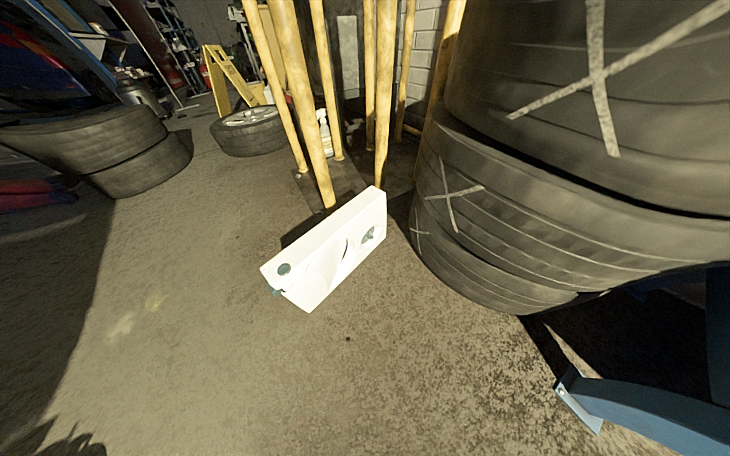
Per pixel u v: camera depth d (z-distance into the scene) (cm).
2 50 255.4
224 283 48.0
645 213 13.3
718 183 9.9
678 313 34.9
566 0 10.6
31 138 51.7
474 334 37.5
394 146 101.4
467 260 33.5
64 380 30.8
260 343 37.8
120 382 30.7
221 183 84.0
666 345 31.0
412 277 47.7
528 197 18.7
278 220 64.6
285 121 66.8
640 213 13.4
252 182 82.9
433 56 73.2
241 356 35.9
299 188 76.9
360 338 38.3
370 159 91.7
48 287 46.2
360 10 62.0
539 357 33.0
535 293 27.9
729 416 16.3
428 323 39.8
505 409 28.0
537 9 12.1
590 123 12.5
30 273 50.0
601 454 22.5
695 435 16.5
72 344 35.4
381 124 45.8
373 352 36.4
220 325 40.3
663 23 8.4
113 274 49.7
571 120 13.4
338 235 35.4
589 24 10.0
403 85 81.6
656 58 8.9
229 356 35.8
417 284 46.3
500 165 20.0
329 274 40.5
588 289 22.0
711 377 18.4
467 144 23.5
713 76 8.3
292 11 23.0
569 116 13.4
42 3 178.6
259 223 63.9
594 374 29.3
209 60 104.8
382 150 51.9
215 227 63.4
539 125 15.8
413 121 102.3
